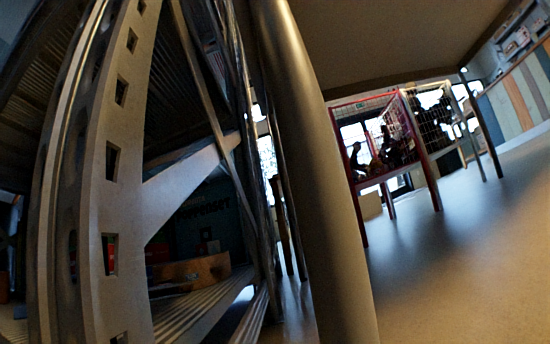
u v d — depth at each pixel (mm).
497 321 111
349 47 657
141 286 64
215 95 495
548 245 114
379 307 312
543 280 89
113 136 64
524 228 196
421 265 384
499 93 1509
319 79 803
